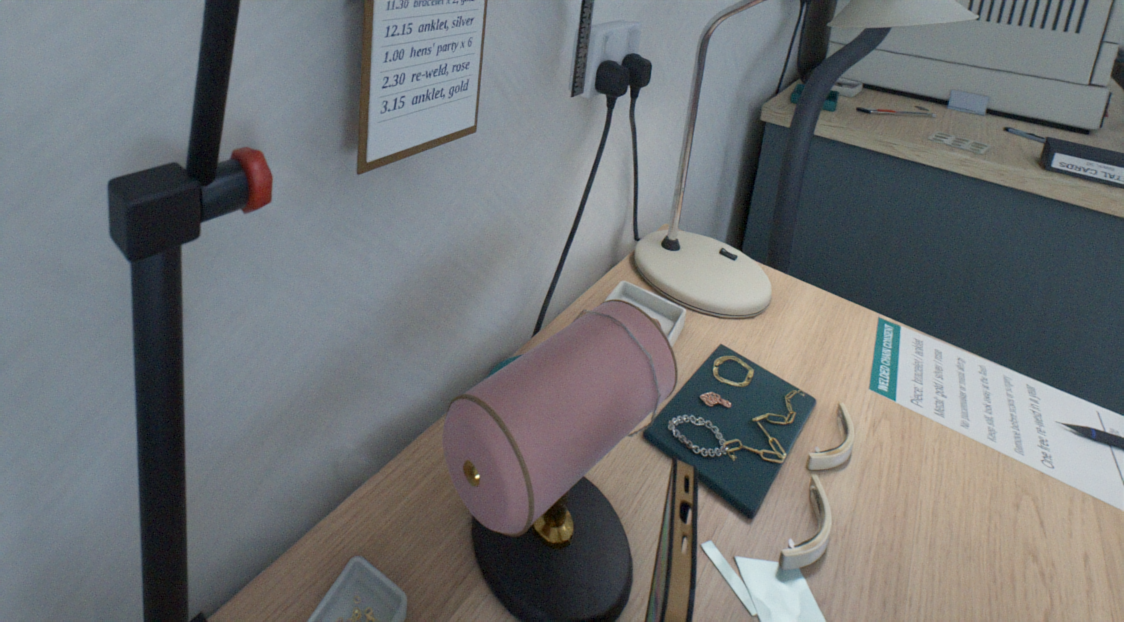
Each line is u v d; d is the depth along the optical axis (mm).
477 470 324
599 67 613
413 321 501
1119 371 882
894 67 1323
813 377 575
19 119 259
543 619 353
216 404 365
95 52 277
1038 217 929
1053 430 530
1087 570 412
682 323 622
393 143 378
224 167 273
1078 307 907
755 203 1228
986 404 555
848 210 1111
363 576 373
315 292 410
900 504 451
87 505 315
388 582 363
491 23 506
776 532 423
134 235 237
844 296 1128
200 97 243
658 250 746
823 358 602
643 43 758
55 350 288
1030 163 955
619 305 430
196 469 363
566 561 382
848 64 1066
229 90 332
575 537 397
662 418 505
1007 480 477
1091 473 489
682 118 927
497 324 609
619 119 746
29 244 271
